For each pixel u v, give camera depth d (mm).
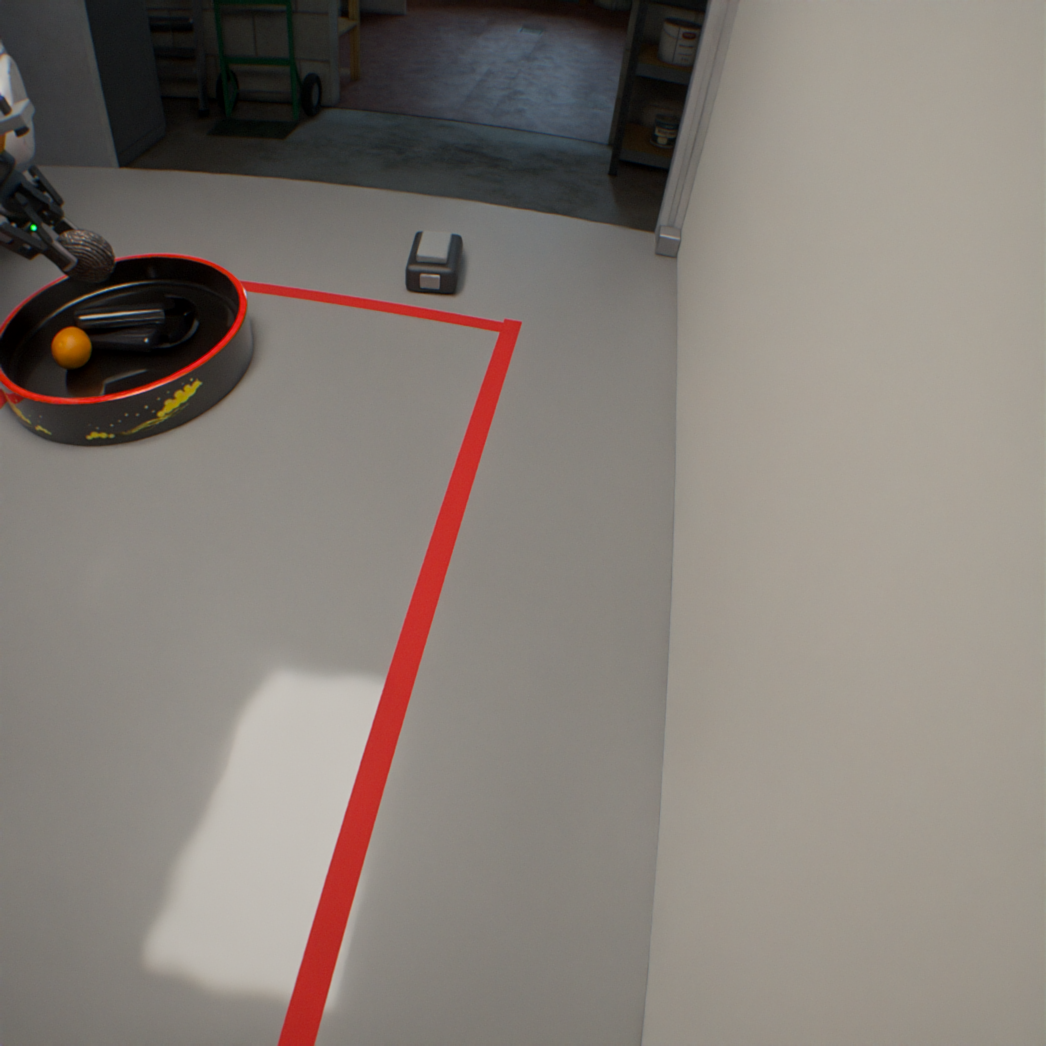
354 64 3513
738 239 705
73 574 701
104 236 1100
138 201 1180
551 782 626
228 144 2963
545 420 903
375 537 768
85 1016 470
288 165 2849
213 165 2820
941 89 282
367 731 637
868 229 360
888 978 223
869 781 272
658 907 551
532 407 916
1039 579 191
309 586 723
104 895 525
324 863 565
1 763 576
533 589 747
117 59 2505
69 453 800
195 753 607
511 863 581
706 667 562
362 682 666
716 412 689
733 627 508
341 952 525
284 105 3294
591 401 935
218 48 2881
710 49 963
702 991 405
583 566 771
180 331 899
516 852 587
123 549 726
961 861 201
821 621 353
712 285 817
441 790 612
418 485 818
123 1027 470
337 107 3314
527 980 527
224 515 766
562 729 657
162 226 1127
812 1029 264
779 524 446
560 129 3333
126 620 677
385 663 680
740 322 644
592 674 695
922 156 299
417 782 614
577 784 627
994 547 217
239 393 885
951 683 229
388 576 739
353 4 3264
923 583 260
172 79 3249
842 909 268
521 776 627
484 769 628
